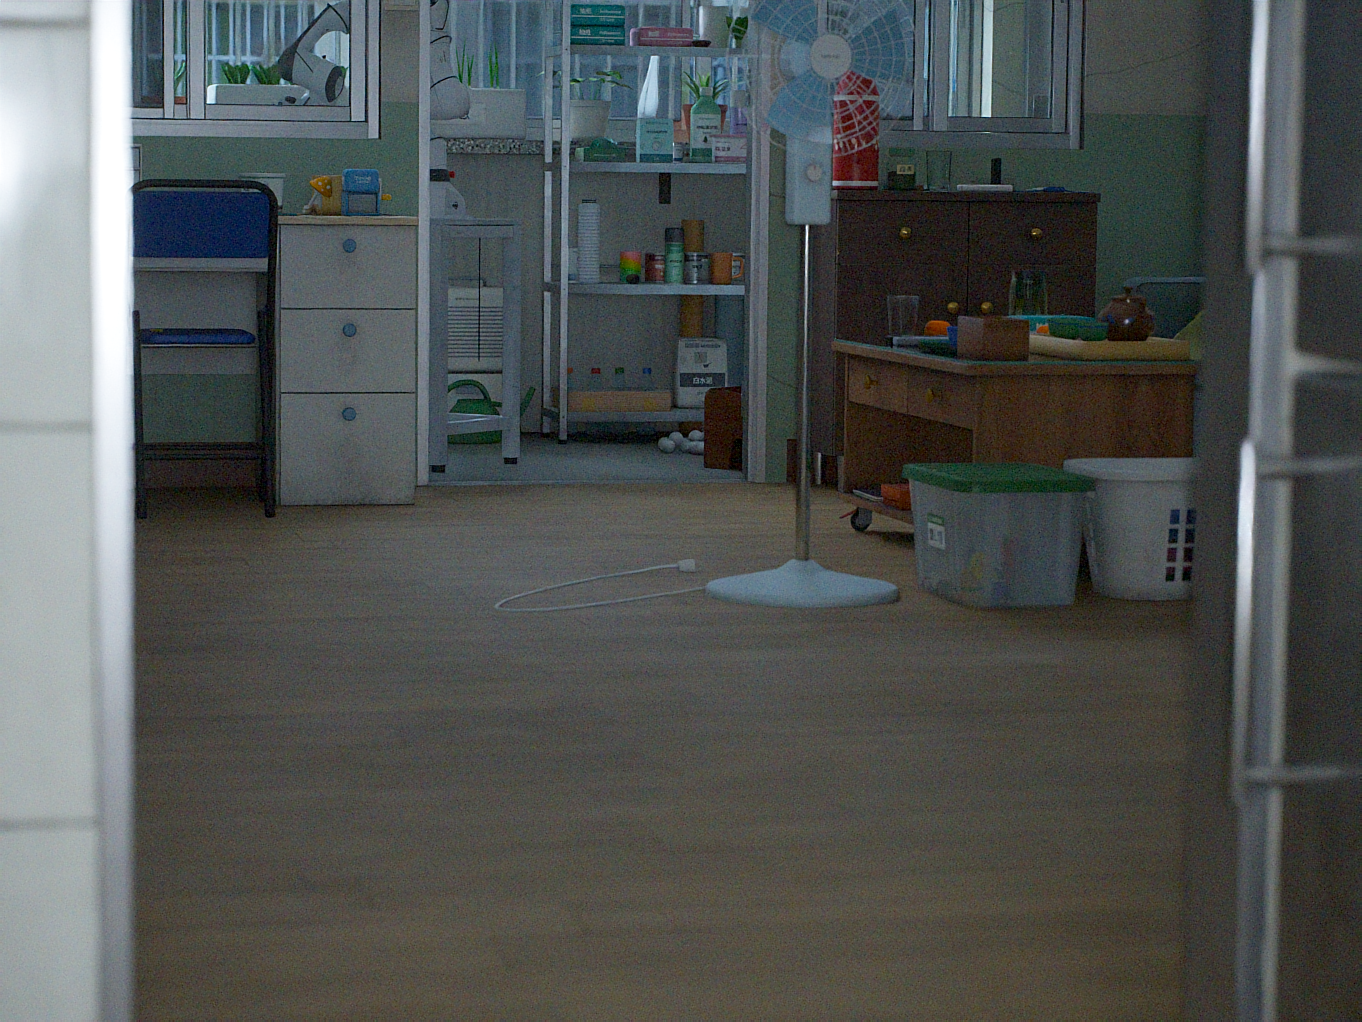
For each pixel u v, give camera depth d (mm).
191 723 4874
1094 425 6877
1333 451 2560
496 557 7120
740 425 9404
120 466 2498
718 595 6418
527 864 3883
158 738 4738
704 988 3289
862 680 5382
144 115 8590
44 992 2523
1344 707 2545
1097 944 3501
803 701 5152
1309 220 2600
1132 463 6715
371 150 8709
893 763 4601
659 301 10887
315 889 3731
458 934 3514
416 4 8678
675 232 10357
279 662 5509
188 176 8610
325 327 8192
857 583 6437
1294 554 2635
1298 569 2627
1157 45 9167
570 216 10793
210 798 4278
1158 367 6875
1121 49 9144
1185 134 9210
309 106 8721
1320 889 2592
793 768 4552
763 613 6225
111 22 2465
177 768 4496
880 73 6356
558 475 9188
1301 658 2623
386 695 5164
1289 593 2645
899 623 6103
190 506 8175
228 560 7007
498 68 10805
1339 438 2549
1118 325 6943
